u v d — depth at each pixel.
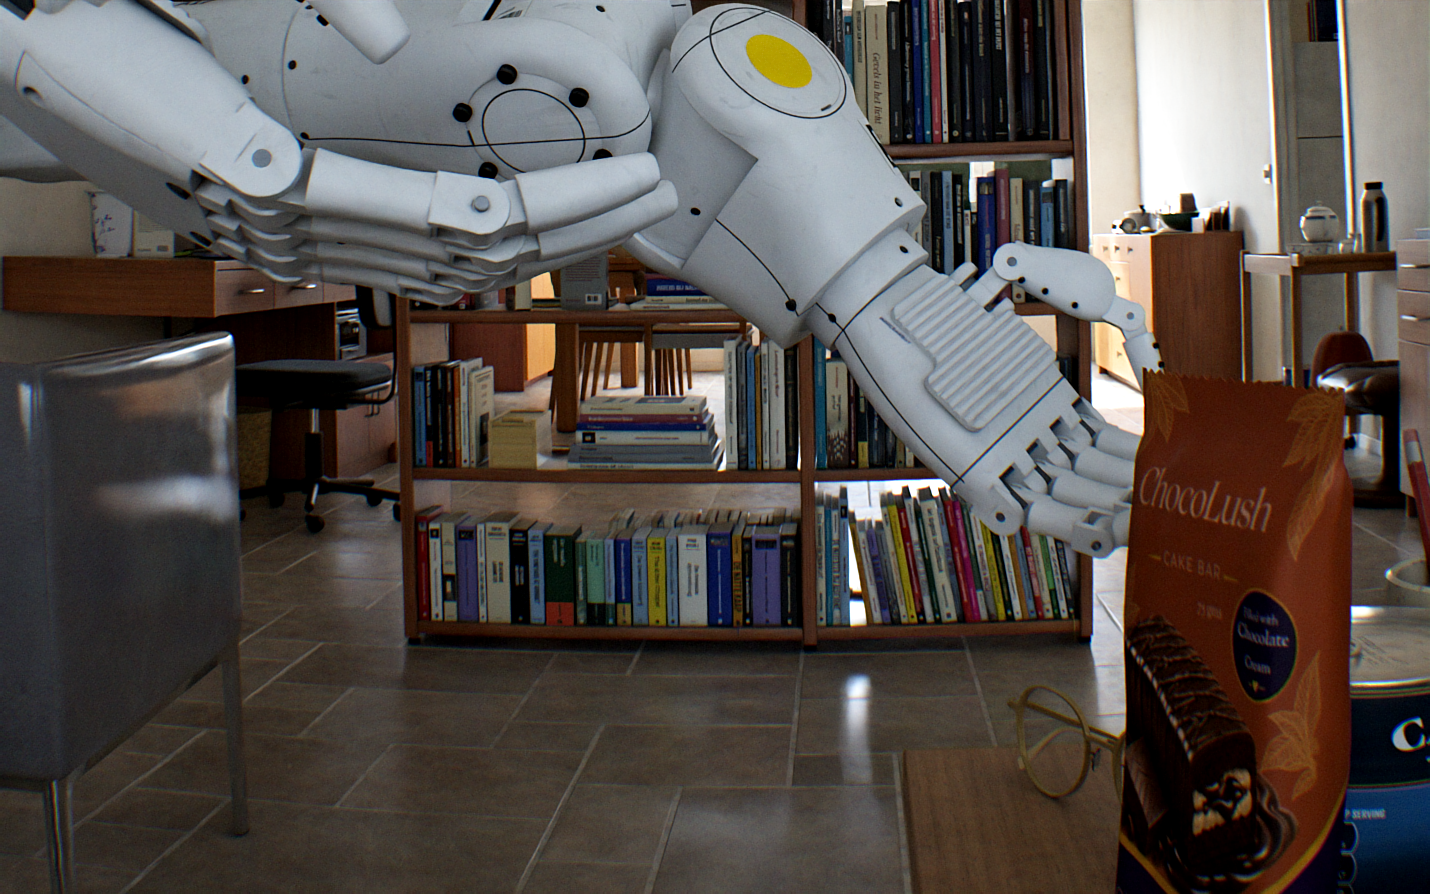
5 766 1.444
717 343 6.712
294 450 5.250
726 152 0.622
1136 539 0.370
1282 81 6.895
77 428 1.581
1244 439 0.348
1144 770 0.358
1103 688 2.803
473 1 0.640
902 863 2.003
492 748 2.527
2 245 4.019
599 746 2.547
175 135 0.319
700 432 3.247
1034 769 0.647
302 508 4.875
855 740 2.565
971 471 0.583
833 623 3.180
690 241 0.649
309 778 2.330
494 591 3.219
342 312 5.510
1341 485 0.318
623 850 2.068
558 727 2.653
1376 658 0.414
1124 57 10.311
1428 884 0.369
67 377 1.577
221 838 2.042
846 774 2.387
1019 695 2.792
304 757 2.433
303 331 5.304
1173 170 9.142
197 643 1.901
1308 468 0.325
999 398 0.603
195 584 1.910
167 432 1.852
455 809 2.220
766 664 3.078
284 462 5.246
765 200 0.617
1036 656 3.061
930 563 3.179
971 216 3.277
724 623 3.189
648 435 3.250
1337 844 0.315
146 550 1.742
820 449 3.226
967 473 0.584
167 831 2.054
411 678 2.950
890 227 0.620
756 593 3.193
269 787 2.275
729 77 0.618
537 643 3.251
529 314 3.287
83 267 3.996
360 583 3.804
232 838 2.046
